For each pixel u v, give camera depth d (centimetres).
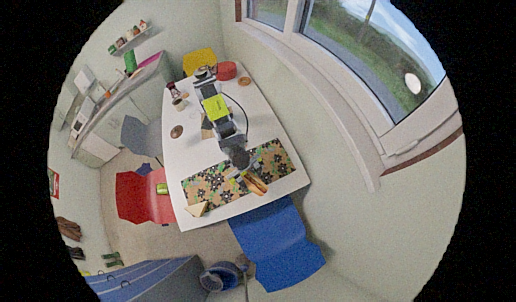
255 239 80.3
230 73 82.9
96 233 67.0
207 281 86.4
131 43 51.2
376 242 27.5
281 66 50.9
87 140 67.5
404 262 11.2
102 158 115.5
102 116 70.6
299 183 65.8
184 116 76.8
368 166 27.3
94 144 84.2
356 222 39.1
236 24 60.8
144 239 106.8
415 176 13.6
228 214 59.9
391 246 19.8
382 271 20.3
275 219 85.4
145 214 72.7
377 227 27.7
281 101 67.6
